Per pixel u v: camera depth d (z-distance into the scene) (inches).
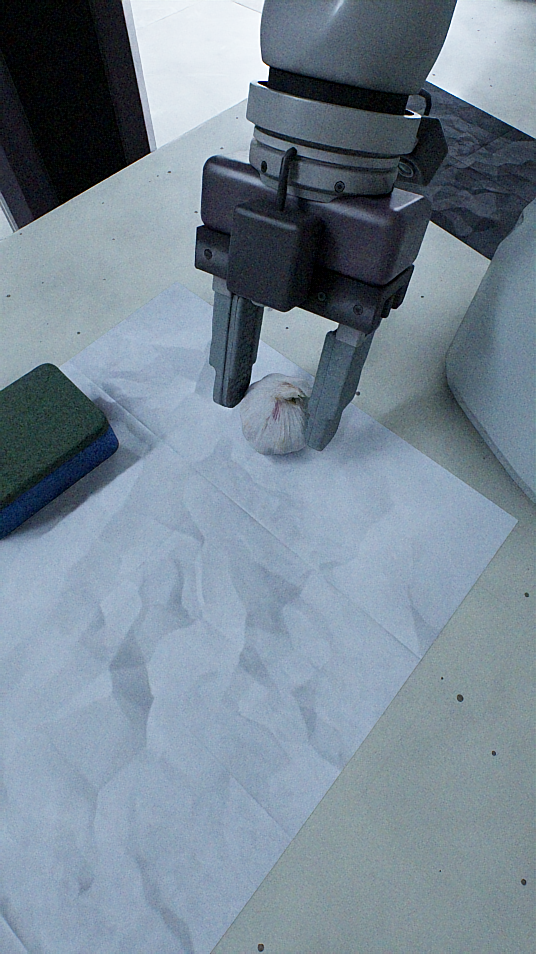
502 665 10.26
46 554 11.16
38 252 15.61
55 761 9.33
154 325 14.28
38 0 20.93
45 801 9.03
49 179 26.55
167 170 17.63
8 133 23.85
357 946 8.18
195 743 9.51
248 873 8.61
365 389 13.39
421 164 10.03
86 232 16.07
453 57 21.77
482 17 23.66
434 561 11.24
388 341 14.17
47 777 9.21
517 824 9.00
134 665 10.13
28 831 8.82
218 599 10.77
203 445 12.51
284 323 14.41
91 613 10.59
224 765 9.35
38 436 11.08
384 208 7.50
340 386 9.87
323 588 10.92
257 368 13.64
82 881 8.51
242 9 86.68
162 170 17.63
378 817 9.02
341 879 8.60
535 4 24.49
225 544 11.34
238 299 9.99
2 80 22.18
